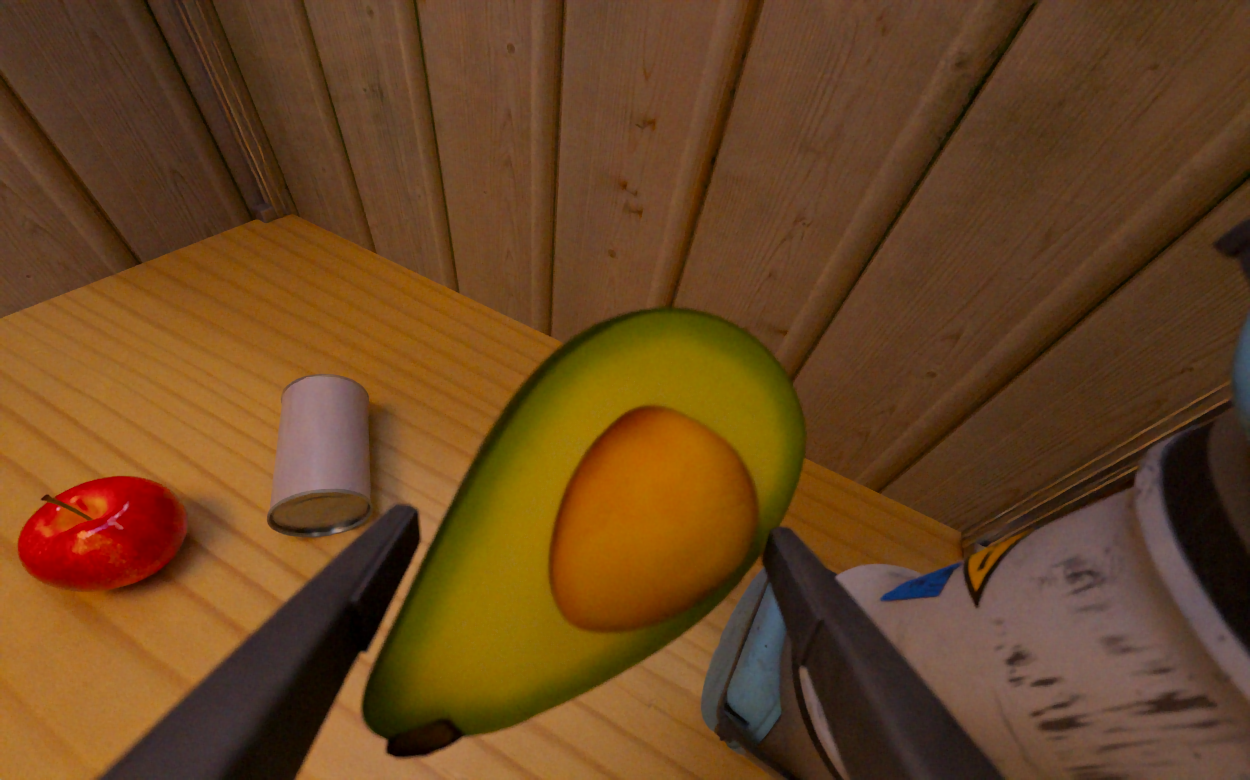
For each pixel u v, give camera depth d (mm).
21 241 450
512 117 407
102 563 291
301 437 357
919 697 67
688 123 345
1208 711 72
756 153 338
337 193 581
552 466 83
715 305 438
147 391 434
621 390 86
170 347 471
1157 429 330
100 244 503
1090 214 278
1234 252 76
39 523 287
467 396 493
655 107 348
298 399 380
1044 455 388
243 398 446
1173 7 218
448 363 519
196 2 474
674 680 348
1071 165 268
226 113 548
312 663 64
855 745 69
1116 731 85
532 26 351
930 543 467
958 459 427
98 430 401
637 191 399
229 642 318
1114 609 84
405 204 539
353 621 75
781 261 382
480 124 425
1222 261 265
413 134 468
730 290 420
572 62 354
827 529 458
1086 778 93
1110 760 87
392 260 620
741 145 339
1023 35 244
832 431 472
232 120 555
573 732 317
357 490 352
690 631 373
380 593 82
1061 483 389
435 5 373
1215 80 226
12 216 439
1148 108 241
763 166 341
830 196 334
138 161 501
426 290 594
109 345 460
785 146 327
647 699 337
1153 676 78
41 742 272
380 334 531
